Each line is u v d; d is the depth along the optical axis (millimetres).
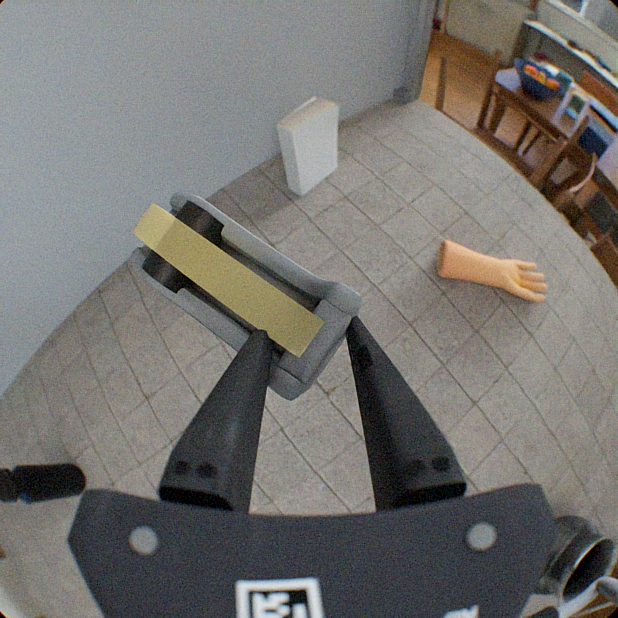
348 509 416
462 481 56
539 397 438
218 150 542
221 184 623
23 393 515
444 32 2355
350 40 466
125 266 592
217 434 73
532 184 647
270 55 417
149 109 373
